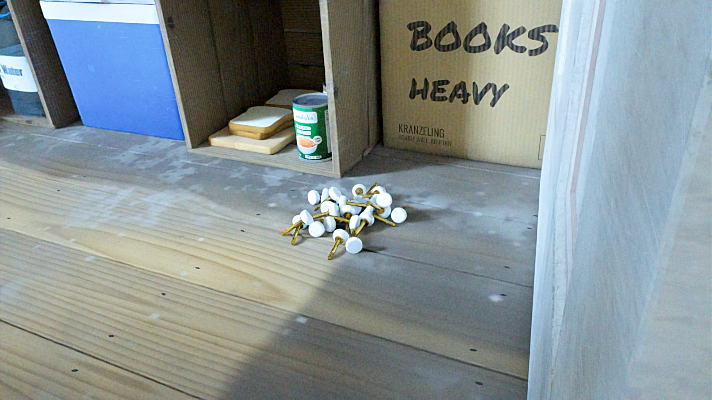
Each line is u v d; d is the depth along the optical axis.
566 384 0.214
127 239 0.848
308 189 0.964
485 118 0.982
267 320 0.668
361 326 0.651
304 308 0.685
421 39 0.965
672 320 0.100
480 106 0.976
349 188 0.960
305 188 0.968
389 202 0.845
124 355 0.628
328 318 0.666
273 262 0.775
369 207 0.852
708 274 0.094
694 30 0.089
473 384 0.566
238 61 1.209
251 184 0.992
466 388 0.562
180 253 0.807
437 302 0.682
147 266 0.782
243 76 1.234
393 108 1.053
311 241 0.818
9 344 0.654
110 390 0.583
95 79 1.208
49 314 0.699
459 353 0.605
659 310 0.100
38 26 1.217
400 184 0.963
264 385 0.579
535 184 0.938
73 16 1.142
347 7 0.905
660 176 0.100
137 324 0.674
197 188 0.989
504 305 0.671
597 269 0.166
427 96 1.012
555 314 0.317
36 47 1.220
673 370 0.105
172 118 1.169
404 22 0.964
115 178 1.043
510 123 0.967
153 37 1.082
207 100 1.141
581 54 0.372
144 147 1.171
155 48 1.093
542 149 0.963
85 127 1.298
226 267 0.770
